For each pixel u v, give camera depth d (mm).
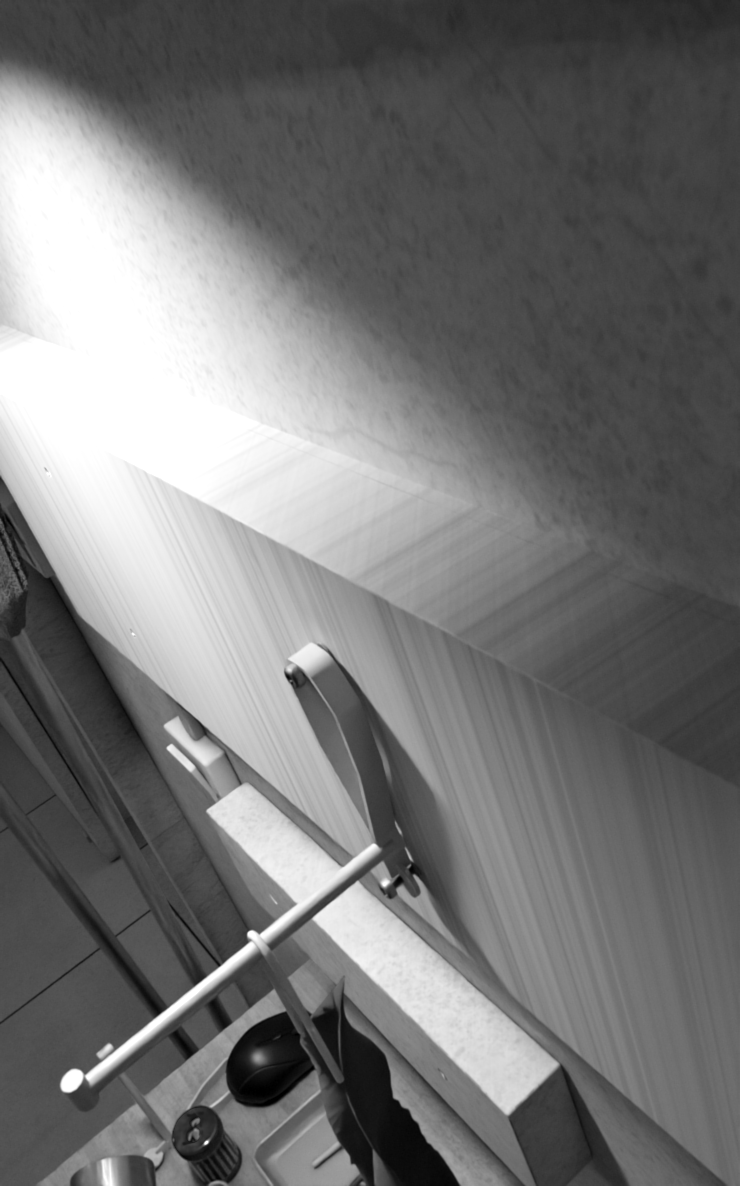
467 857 405
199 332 467
